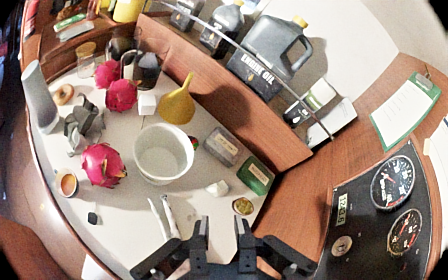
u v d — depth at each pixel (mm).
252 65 425
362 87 400
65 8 237
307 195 362
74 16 338
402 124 154
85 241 190
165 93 475
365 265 73
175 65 514
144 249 259
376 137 245
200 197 393
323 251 157
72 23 326
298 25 321
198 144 441
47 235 372
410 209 56
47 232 389
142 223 291
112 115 380
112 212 268
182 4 443
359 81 397
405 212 63
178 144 383
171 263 103
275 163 528
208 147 463
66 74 331
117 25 421
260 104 442
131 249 244
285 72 393
